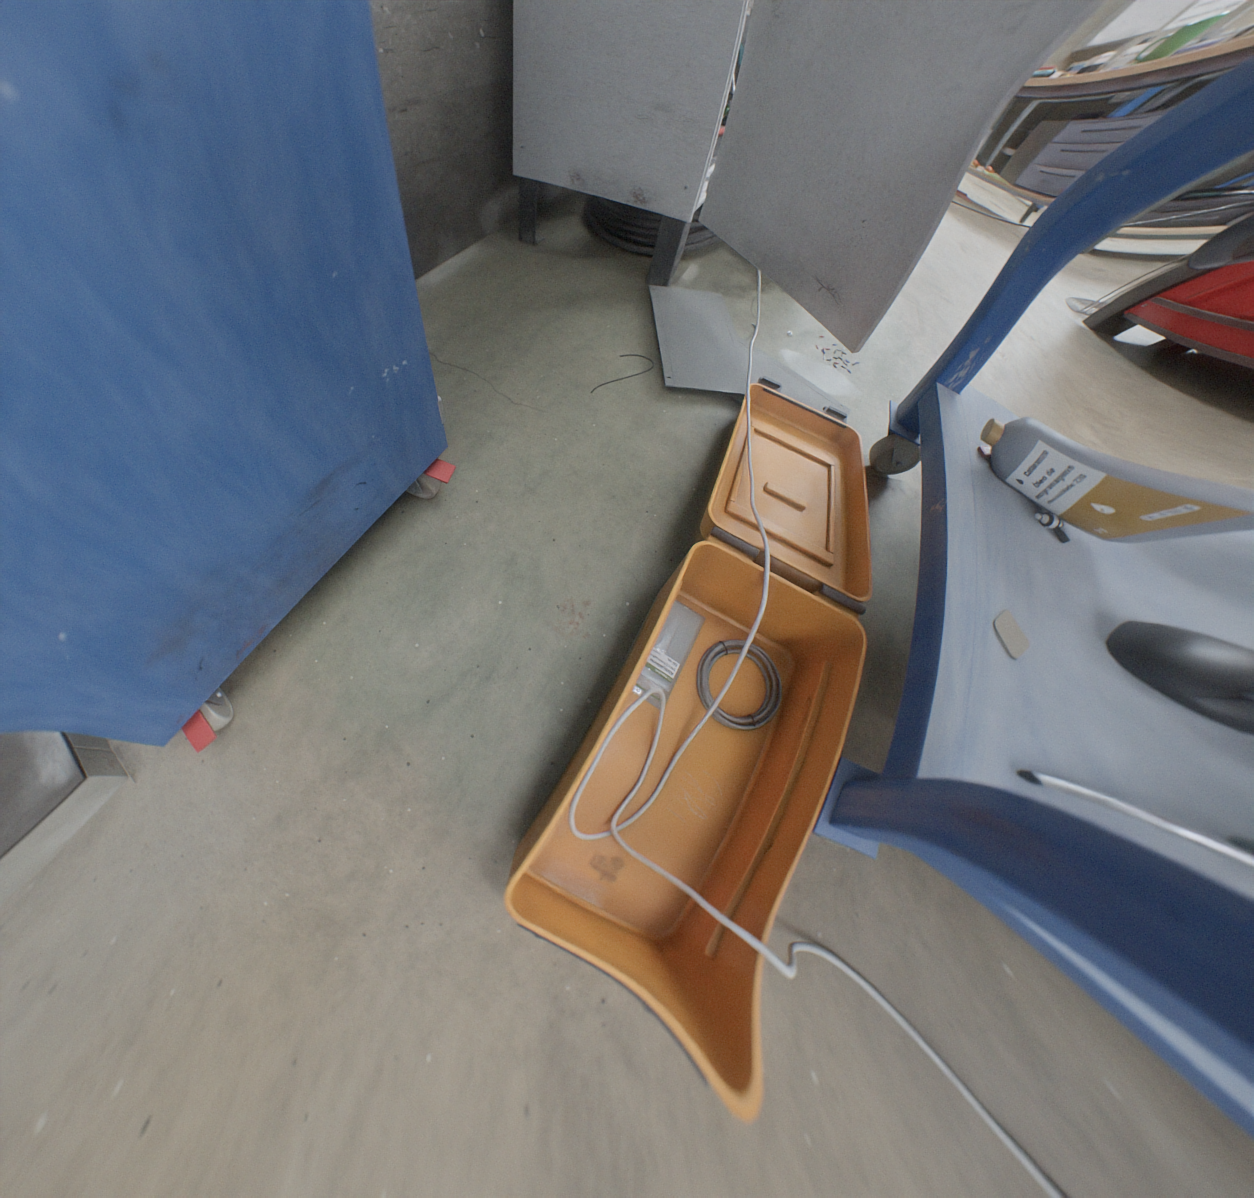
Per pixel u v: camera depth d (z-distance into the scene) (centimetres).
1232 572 33.0
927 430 51.0
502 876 36.5
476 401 81.3
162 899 30.5
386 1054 25.4
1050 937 18.1
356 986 27.6
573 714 48.1
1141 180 27.7
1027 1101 26.4
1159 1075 28.0
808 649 48.0
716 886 32.2
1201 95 26.6
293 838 37.3
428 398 48.8
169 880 31.5
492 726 47.1
